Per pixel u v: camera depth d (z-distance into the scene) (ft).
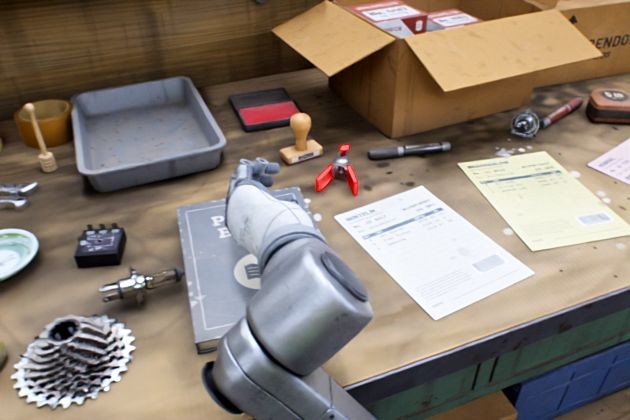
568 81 3.477
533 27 2.772
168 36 3.317
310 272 1.286
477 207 2.433
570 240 2.231
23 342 1.865
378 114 2.990
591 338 2.427
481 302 1.968
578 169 2.667
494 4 3.294
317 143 2.927
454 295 1.995
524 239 2.240
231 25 3.421
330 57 2.689
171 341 1.854
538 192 2.514
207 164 2.689
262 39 3.547
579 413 3.975
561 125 3.034
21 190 2.548
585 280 2.048
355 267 2.133
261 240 1.667
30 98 3.225
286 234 1.526
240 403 1.365
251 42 3.531
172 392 1.691
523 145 2.866
